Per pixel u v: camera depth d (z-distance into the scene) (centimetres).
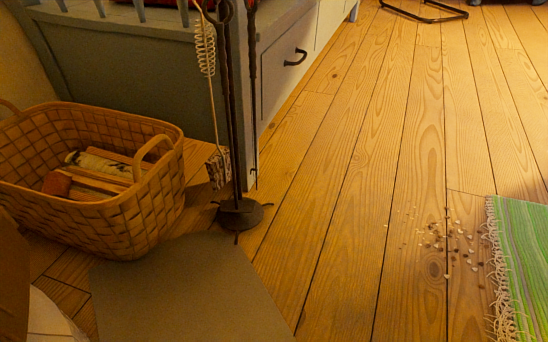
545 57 177.8
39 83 90.8
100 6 72.2
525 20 226.0
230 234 85.3
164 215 79.4
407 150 113.8
